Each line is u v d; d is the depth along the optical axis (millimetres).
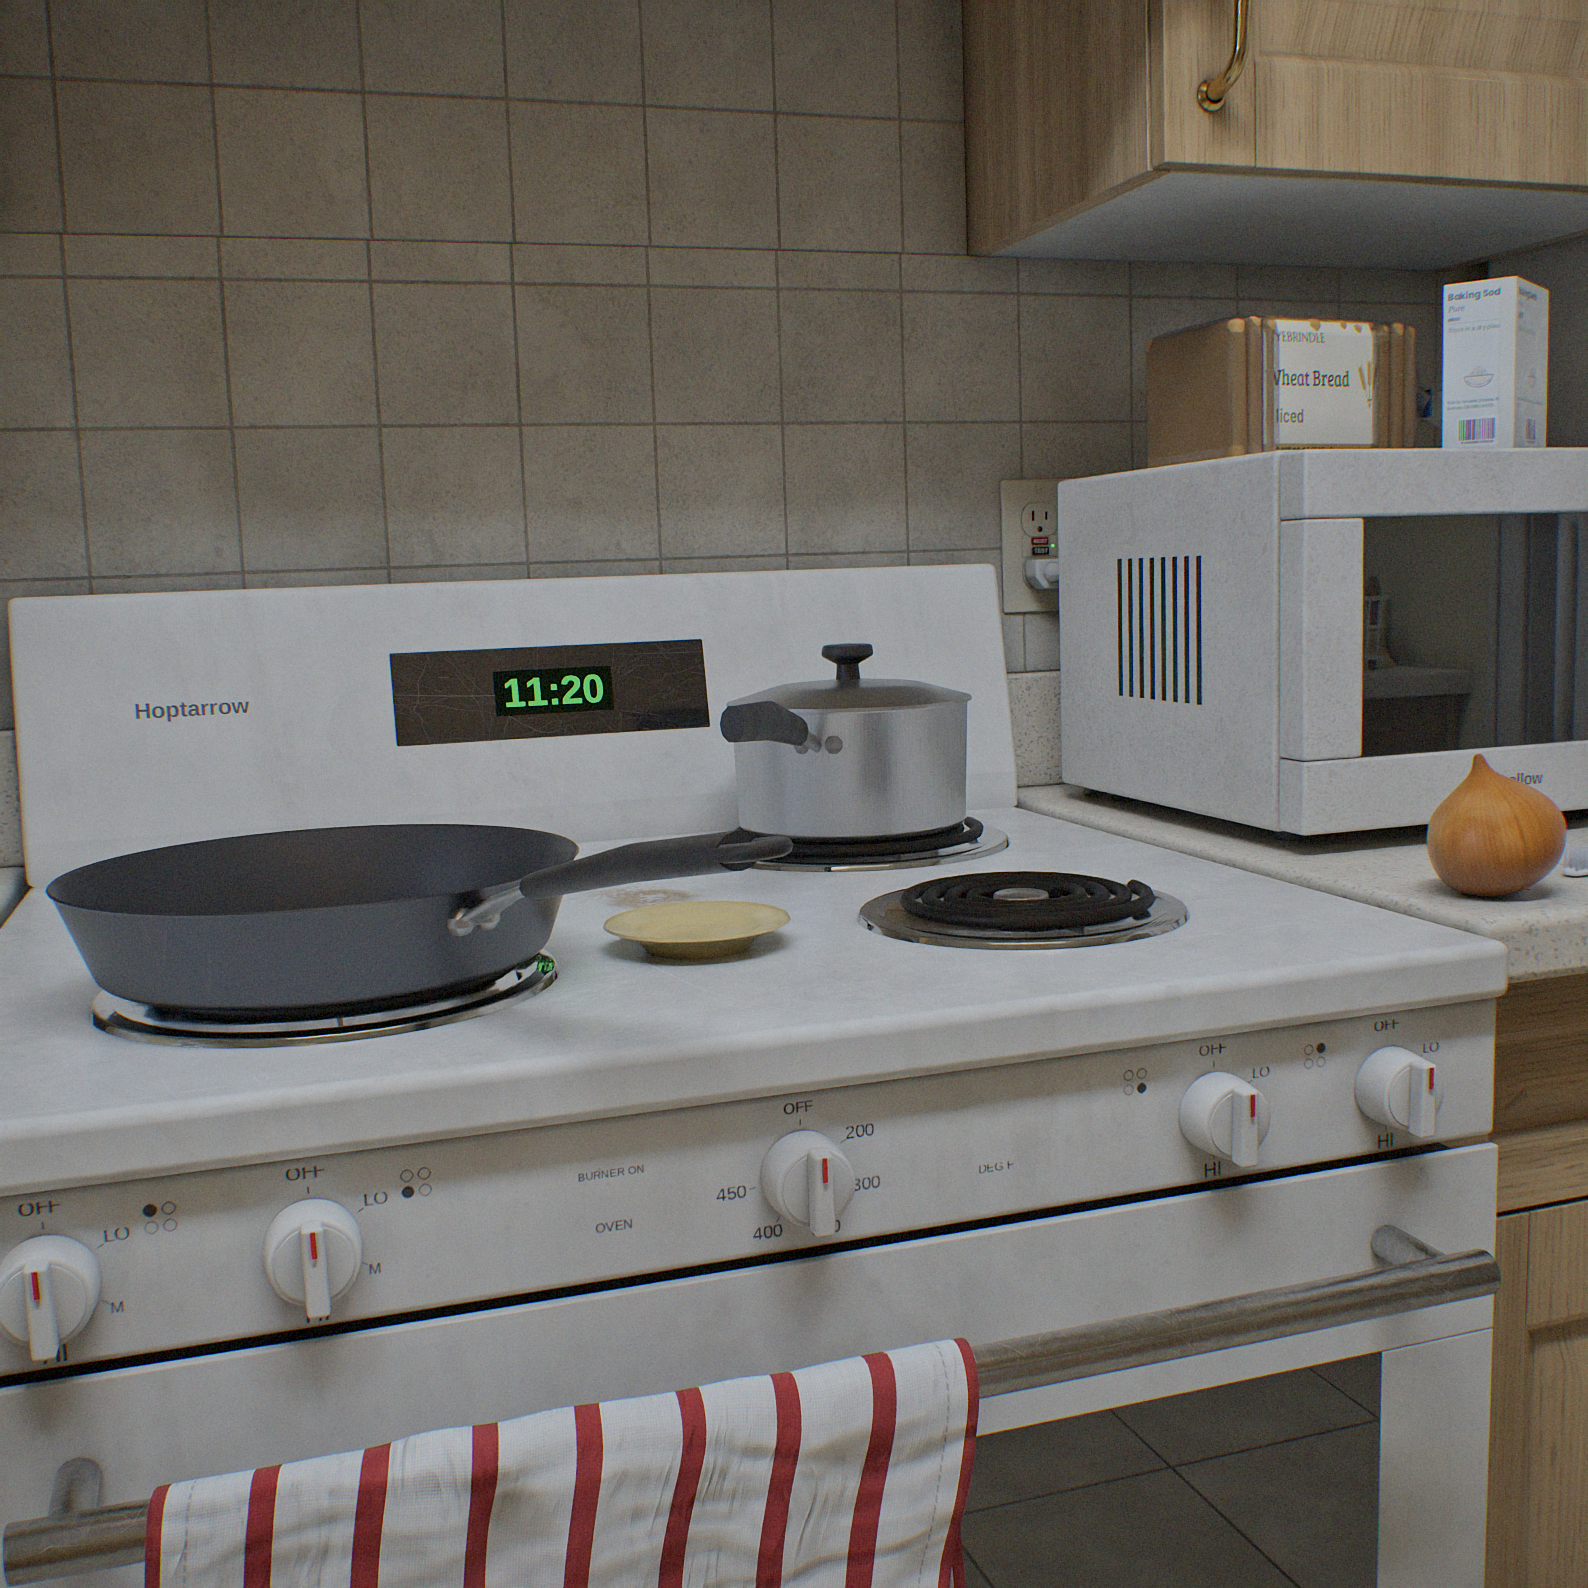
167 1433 661
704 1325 727
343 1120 664
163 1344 662
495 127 1272
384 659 1228
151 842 1170
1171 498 1184
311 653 1213
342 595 1223
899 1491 692
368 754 1219
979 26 1349
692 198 1325
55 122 1178
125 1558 602
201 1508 607
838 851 1121
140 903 865
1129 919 914
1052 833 1230
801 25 1335
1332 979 804
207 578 1246
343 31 1230
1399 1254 814
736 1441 667
